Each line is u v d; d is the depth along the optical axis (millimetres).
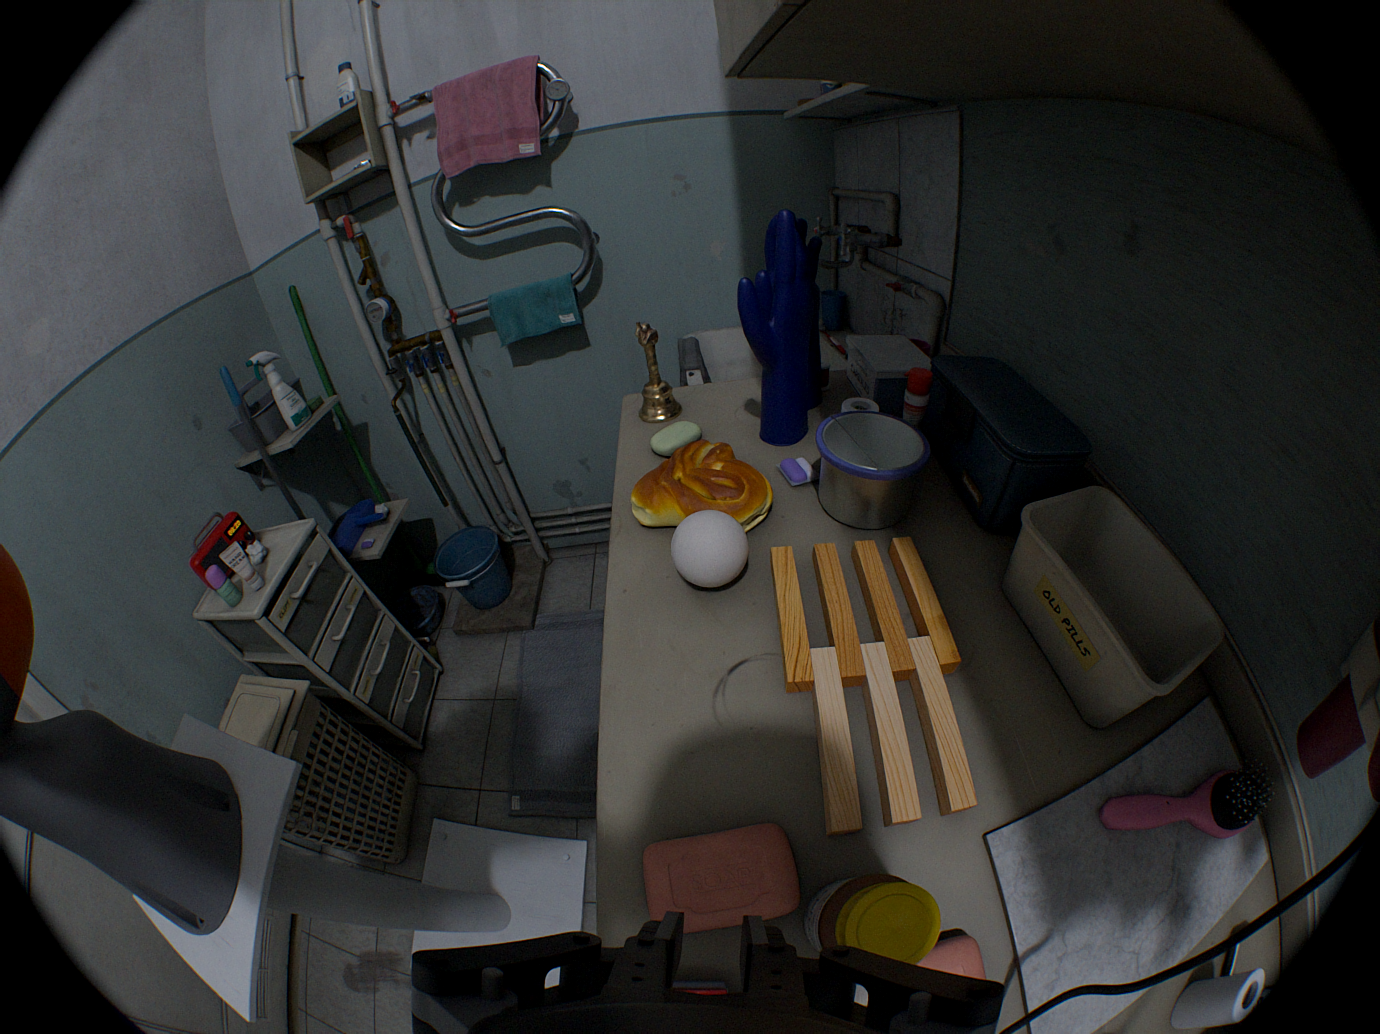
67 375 271
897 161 624
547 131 744
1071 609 254
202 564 658
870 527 428
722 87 750
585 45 647
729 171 906
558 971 659
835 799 237
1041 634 294
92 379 352
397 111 617
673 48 672
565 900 803
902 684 308
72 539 319
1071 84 179
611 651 368
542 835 945
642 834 252
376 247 922
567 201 933
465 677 1336
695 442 525
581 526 1670
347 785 762
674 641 369
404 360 1170
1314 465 94
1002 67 210
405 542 1527
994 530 398
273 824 255
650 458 578
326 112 605
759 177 918
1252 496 172
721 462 467
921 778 251
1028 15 97
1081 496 308
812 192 943
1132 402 316
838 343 985
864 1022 55
